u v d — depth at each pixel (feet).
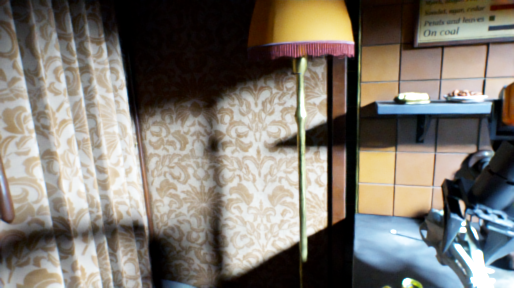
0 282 2.331
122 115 3.171
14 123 2.172
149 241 4.159
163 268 4.255
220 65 3.406
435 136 2.906
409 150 2.985
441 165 2.932
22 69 2.121
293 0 2.250
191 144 3.731
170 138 3.796
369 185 3.163
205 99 3.542
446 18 2.644
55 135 2.505
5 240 2.339
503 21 2.538
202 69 3.475
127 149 3.254
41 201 2.299
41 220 2.324
